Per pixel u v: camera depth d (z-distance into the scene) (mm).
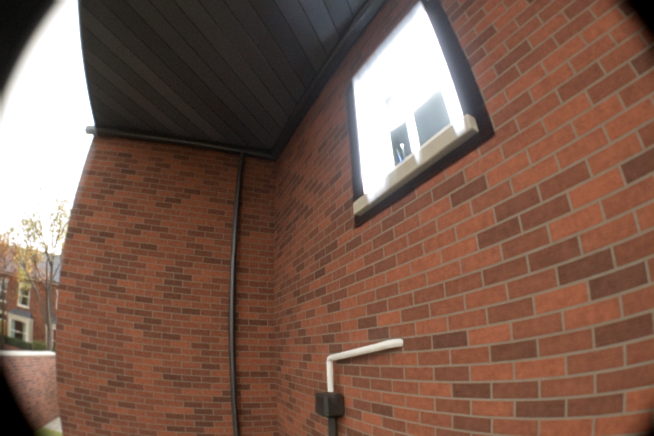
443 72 1544
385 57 2101
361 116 2331
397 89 1963
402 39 1920
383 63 2122
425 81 1720
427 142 1589
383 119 2074
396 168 1816
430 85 1750
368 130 2239
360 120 2338
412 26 1823
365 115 2303
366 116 2288
